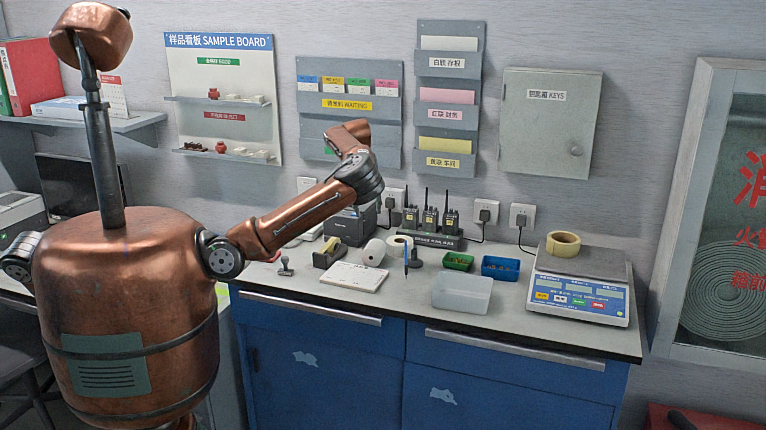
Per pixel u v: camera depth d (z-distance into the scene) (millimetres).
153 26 2216
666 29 1610
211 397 1950
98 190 1225
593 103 1674
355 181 1298
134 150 2497
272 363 1989
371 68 1961
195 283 1279
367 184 1307
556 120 1730
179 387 1287
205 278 1299
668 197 1781
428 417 1805
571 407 1603
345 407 1946
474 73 1814
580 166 1758
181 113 2308
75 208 2381
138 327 1190
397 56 1920
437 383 1739
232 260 1297
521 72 1713
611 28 1660
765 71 1355
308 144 2149
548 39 1733
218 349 1438
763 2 1502
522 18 1736
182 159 2420
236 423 2137
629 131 1752
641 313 1963
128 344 1190
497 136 1905
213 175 2393
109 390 1221
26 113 2314
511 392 1655
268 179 2301
